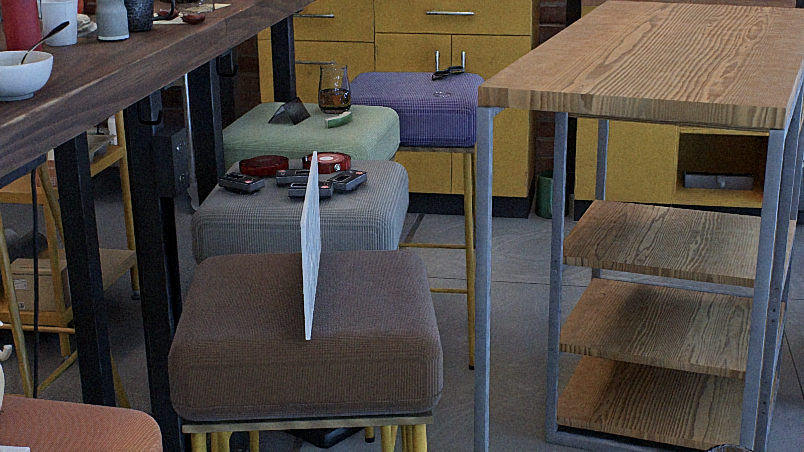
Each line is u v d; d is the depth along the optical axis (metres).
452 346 3.245
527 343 3.257
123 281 3.743
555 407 2.699
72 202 2.223
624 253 2.596
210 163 2.492
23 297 3.134
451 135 2.891
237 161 2.572
